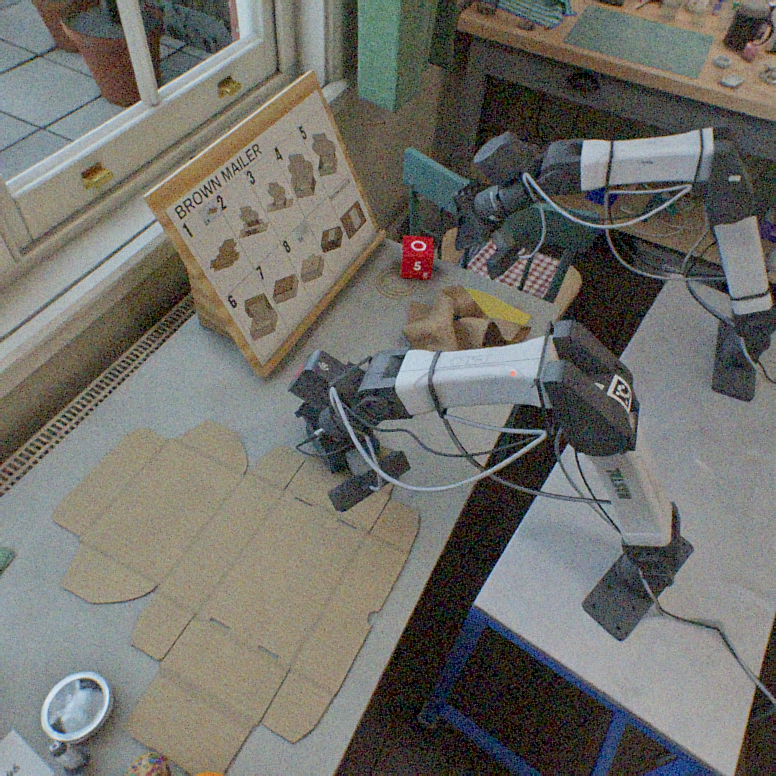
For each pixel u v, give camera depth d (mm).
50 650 837
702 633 913
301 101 1167
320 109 1208
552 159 1018
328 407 892
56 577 893
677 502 1040
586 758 1494
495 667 1597
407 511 992
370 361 852
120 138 1173
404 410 775
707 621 914
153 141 1248
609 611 910
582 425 679
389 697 1536
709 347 1263
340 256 1276
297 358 1168
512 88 2571
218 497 982
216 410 1084
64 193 1111
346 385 813
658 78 1885
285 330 1162
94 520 945
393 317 1252
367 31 1399
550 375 651
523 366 682
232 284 1058
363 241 1334
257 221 1095
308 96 1180
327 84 1566
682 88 1875
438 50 1605
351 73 1593
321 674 839
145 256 1150
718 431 1136
